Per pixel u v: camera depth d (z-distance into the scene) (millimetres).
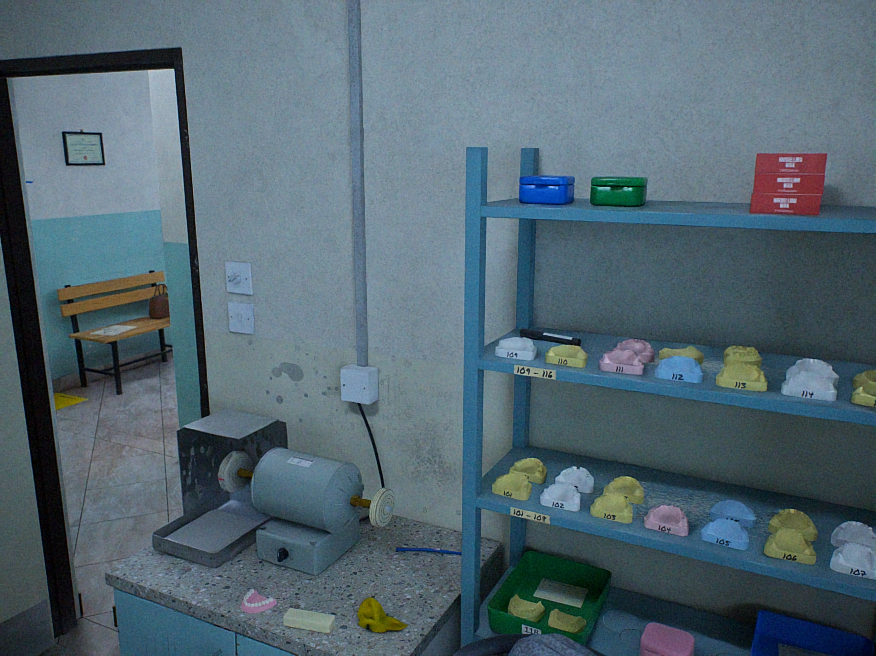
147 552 1713
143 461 4353
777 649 1445
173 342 4210
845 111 1280
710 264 1431
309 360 1931
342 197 1779
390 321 1791
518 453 1628
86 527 3593
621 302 1525
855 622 1451
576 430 1631
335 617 1475
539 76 1504
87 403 5349
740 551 1234
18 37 2165
